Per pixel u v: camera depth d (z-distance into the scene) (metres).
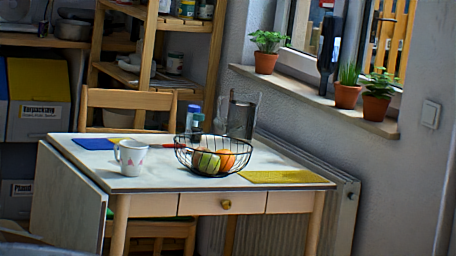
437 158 3.234
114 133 4.136
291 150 3.855
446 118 3.205
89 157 3.372
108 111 4.766
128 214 3.151
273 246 3.888
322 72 3.879
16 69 4.915
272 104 4.140
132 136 3.733
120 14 5.383
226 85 4.493
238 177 3.368
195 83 4.671
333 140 3.746
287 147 3.885
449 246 3.247
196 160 3.367
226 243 3.989
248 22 4.366
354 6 3.860
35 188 3.618
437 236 3.224
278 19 4.344
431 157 3.259
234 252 4.162
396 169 3.413
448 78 3.206
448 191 3.210
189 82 4.677
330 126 3.767
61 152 3.605
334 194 3.549
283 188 3.352
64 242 3.328
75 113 4.994
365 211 3.553
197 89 4.533
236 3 4.450
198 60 4.746
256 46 4.405
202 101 4.689
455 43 3.186
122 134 3.743
